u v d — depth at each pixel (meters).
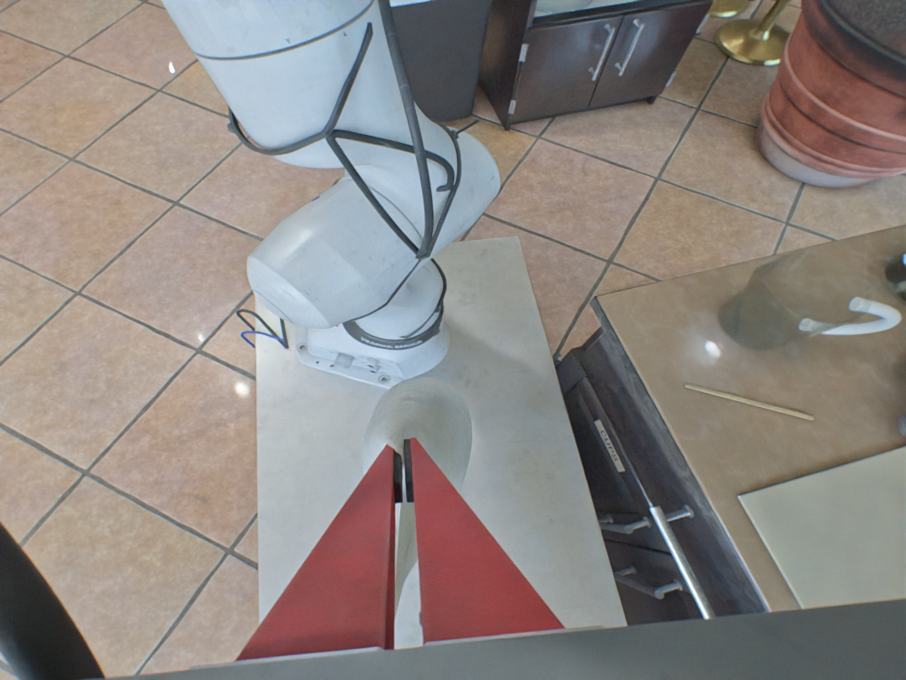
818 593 0.460
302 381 0.725
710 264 1.613
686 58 2.033
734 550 0.483
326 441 0.689
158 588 1.197
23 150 1.769
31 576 0.051
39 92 1.892
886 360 0.565
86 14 2.088
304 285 0.375
